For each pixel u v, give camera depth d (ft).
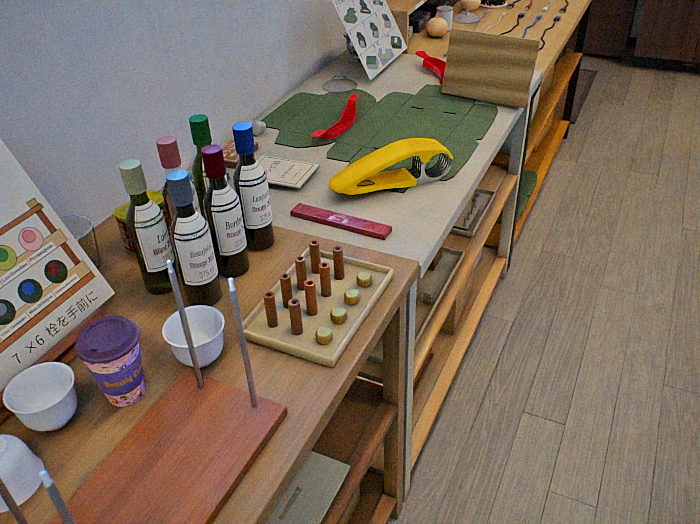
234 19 5.085
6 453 2.541
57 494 1.830
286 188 4.639
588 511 5.290
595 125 10.973
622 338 6.870
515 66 5.451
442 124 5.361
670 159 9.925
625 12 12.716
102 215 4.280
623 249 8.129
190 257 3.287
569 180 9.543
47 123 3.714
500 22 7.713
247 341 3.289
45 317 3.203
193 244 3.244
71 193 3.996
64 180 3.922
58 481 2.666
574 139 10.583
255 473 2.659
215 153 3.279
